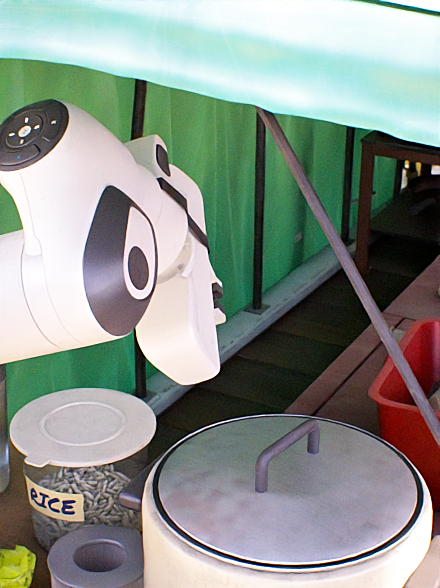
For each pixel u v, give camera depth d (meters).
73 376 2.557
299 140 3.199
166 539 0.997
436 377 2.020
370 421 2.053
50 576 1.267
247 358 2.902
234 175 2.910
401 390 1.898
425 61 0.499
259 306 3.029
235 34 0.537
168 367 0.985
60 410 1.308
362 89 0.517
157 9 0.551
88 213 0.830
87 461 1.215
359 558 0.965
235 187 2.936
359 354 2.283
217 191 2.874
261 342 2.982
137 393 2.601
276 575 0.953
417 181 3.632
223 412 2.661
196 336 0.964
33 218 0.824
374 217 3.441
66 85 2.132
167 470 1.074
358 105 0.516
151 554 1.028
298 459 1.068
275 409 2.676
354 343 2.326
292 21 0.523
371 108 0.515
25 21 0.588
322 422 1.155
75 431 1.268
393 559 0.976
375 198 3.853
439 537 1.048
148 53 0.558
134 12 0.556
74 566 1.178
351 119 0.519
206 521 0.998
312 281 3.220
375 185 3.822
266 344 2.972
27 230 0.827
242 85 0.538
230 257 3.023
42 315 0.825
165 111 2.483
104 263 0.815
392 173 3.925
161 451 2.509
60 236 0.818
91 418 1.293
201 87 0.547
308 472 1.049
